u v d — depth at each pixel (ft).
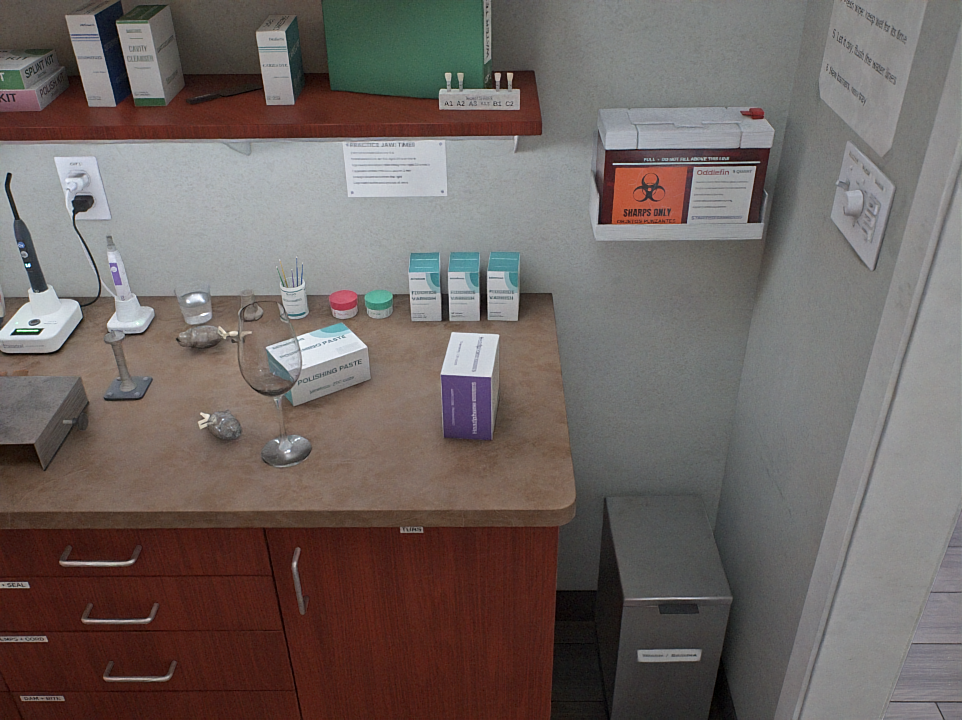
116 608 4.262
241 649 4.416
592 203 4.840
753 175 4.540
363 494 3.870
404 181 4.967
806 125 4.467
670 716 5.927
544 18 4.492
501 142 4.845
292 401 4.408
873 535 3.895
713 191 4.589
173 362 4.770
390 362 4.737
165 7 4.224
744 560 5.628
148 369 4.717
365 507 3.801
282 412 4.379
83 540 4.018
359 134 3.987
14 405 4.182
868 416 3.665
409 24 4.076
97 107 4.206
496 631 4.324
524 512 3.787
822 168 4.255
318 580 4.144
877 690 4.473
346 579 4.138
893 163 3.504
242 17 4.505
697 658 5.605
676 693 5.796
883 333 3.519
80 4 4.481
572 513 3.841
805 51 4.477
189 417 4.357
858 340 3.848
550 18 4.491
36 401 4.206
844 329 4.000
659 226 4.676
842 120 4.010
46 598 4.228
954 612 6.935
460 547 4.018
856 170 3.812
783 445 4.853
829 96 4.155
